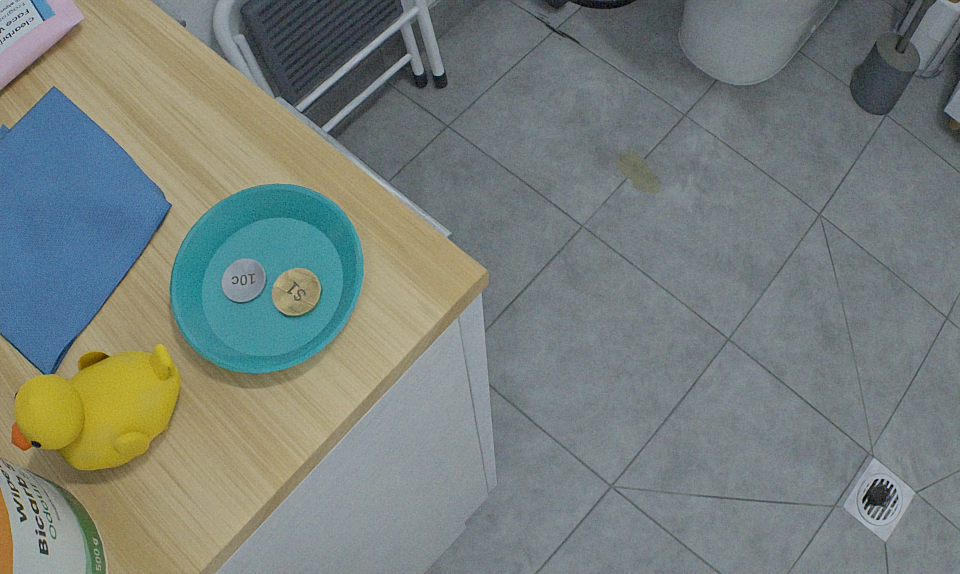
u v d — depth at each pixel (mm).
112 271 389
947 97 1402
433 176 1330
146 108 433
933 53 1358
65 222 391
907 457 1128
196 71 442
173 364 336
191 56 447
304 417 362
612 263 1264
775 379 1185
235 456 354
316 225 394
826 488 1115
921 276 1249
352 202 405
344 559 571
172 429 359
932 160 1342
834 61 1429
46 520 281
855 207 1302
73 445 318
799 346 1205
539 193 1315
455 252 393
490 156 1343
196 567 333
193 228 379
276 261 388
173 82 440
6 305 379
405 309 382
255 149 419
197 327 367
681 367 1196
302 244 392
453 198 1313
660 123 1368
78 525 313
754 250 1271
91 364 346
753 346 1207
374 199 405
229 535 340
